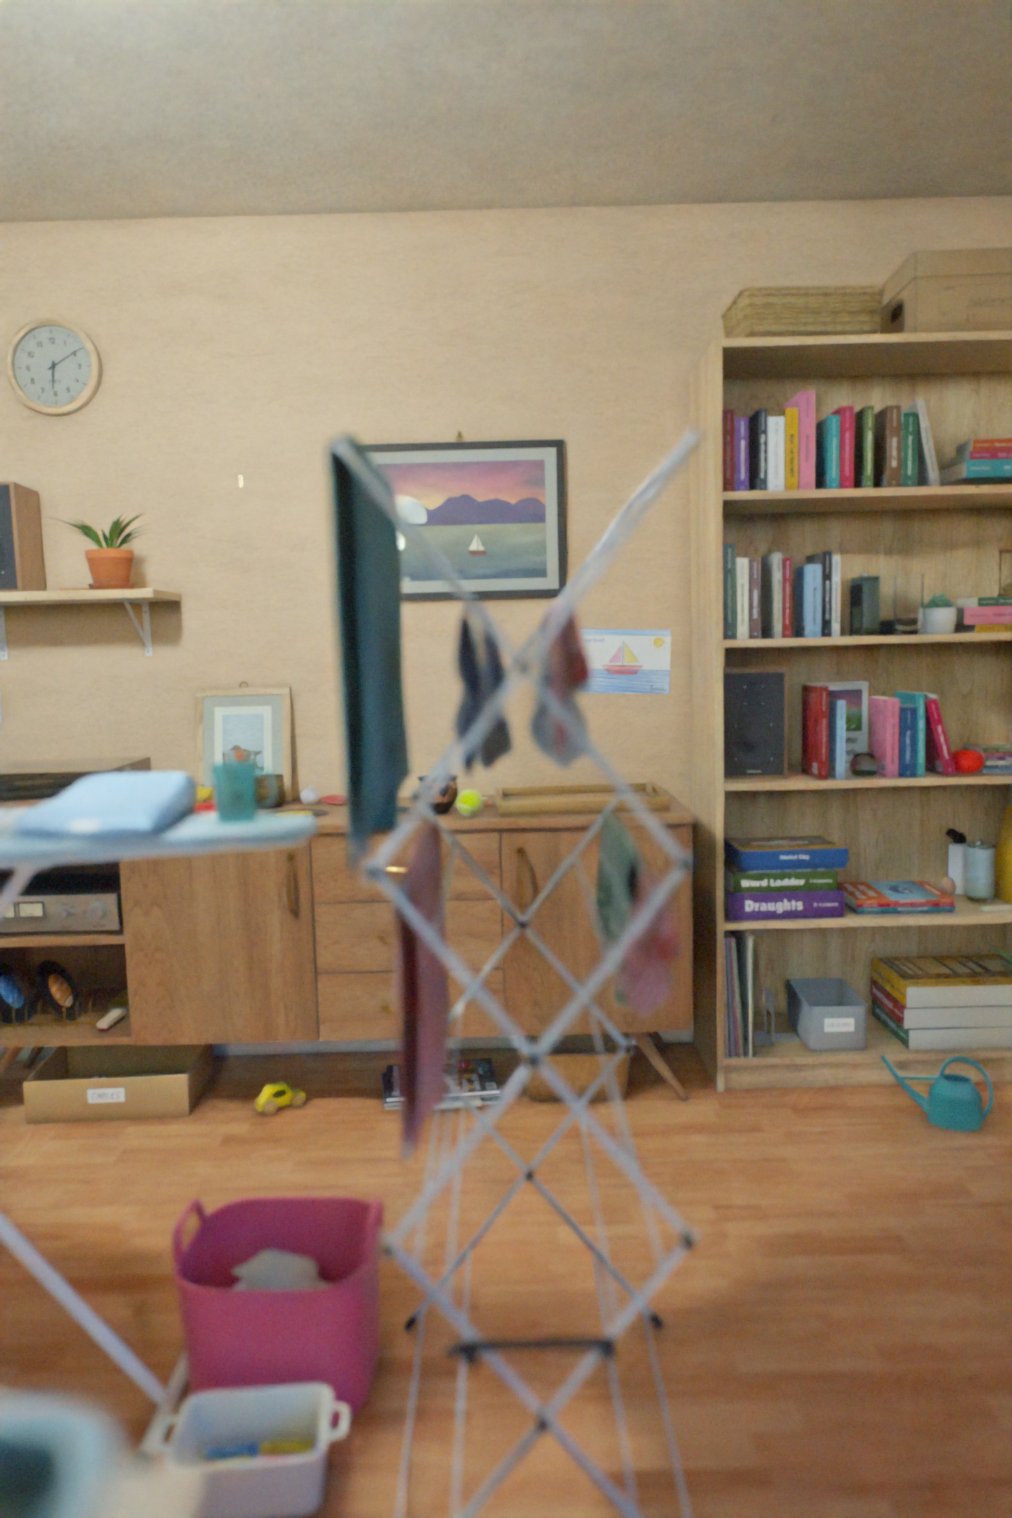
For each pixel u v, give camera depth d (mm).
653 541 2945
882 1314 1835
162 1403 1629
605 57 2119
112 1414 1643
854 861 3012
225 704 2966
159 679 2983
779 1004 3059
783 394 2866
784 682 2705
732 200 2826
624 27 2017
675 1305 1875
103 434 2907
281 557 2946
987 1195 2214
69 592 2718
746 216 2849
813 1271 1965
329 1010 2622
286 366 2888
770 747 2725
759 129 2436
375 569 1279
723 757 2741
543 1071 1176
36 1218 2224
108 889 2713
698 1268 1984
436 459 2904
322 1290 1559
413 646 2975
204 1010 2621
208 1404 1544
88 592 2718
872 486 2608
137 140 2409
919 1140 2462
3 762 3008
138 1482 488
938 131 2469
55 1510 427
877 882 2942
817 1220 2136
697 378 2762
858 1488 1462
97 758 3007
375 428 2908
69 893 2680
